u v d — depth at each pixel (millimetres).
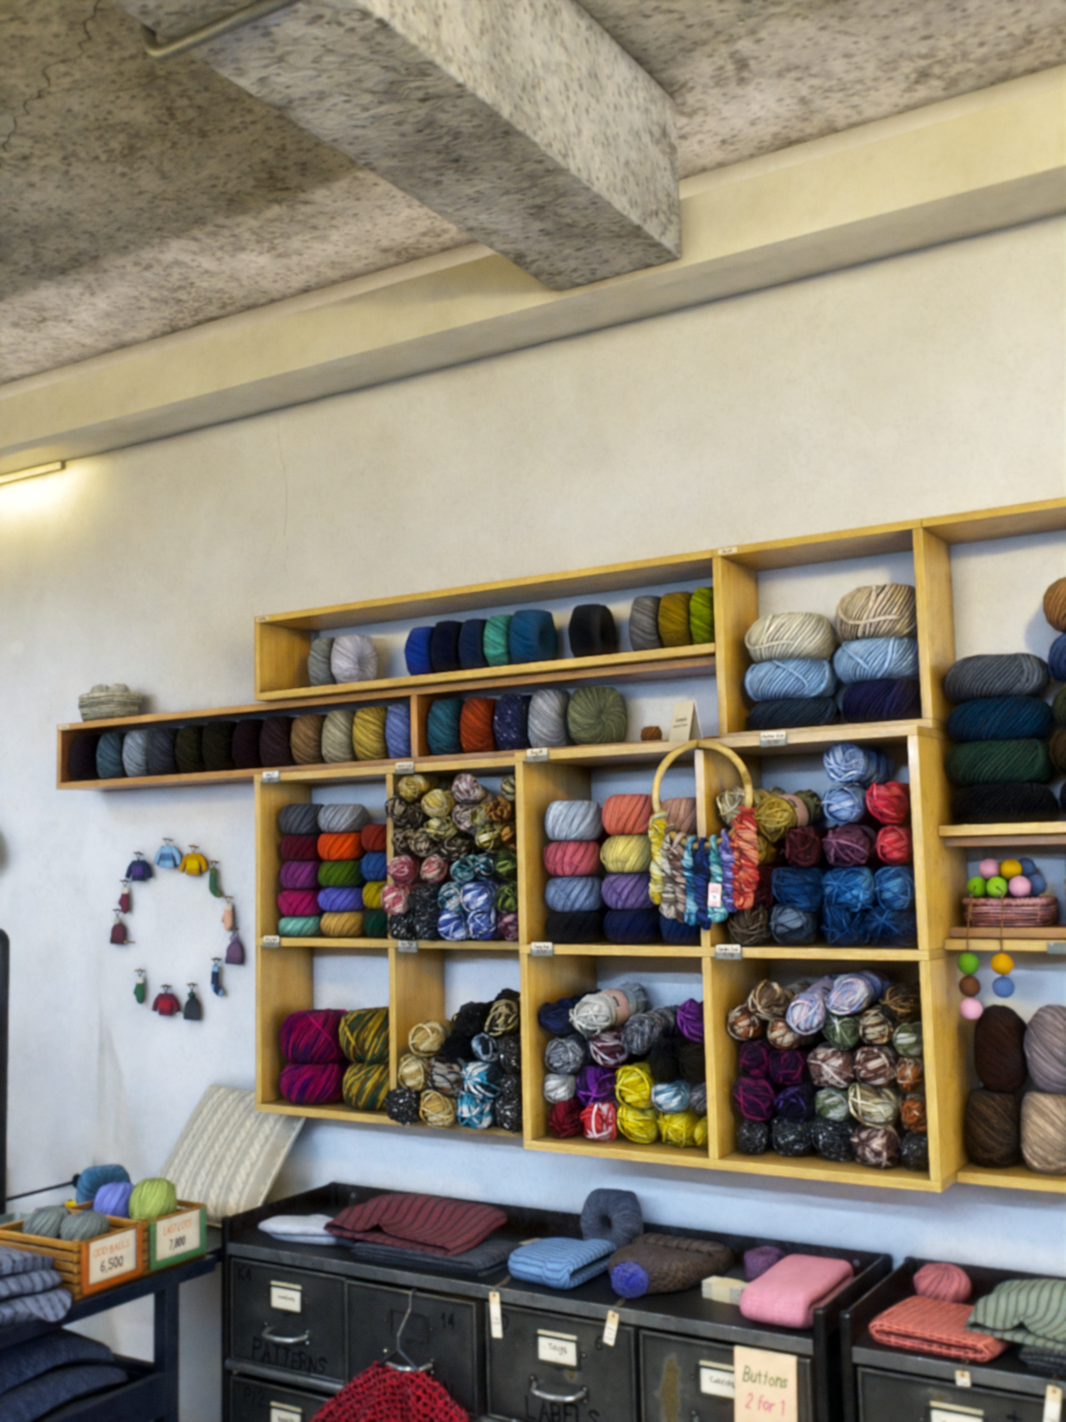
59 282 3703
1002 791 2555
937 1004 2515
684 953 2742
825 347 3003
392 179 2487
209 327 3998
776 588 3021
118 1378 2967
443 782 3360
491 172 2470
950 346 2860
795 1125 2667
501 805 3046
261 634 3544
